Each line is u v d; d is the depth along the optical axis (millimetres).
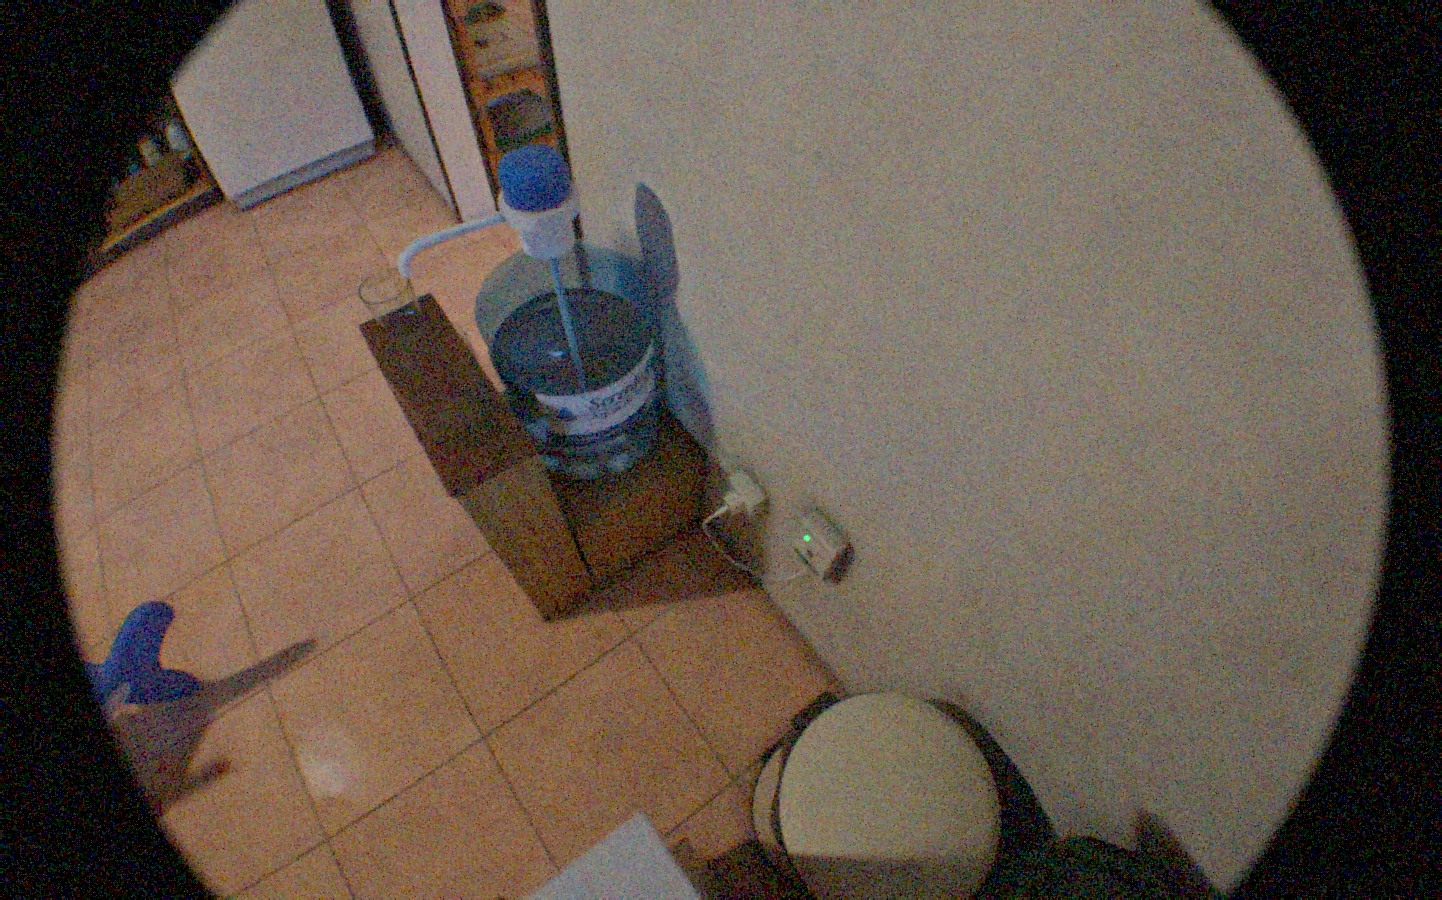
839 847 660
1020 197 381
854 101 448
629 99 712
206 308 1708
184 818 957
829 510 846
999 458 523
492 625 1229
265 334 1652
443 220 1959
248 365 1585
